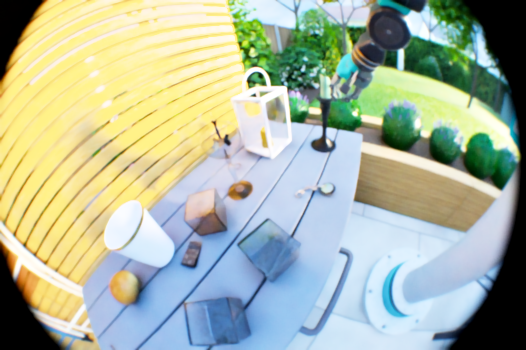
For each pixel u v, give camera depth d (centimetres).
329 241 27.4
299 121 101.3
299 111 96.2
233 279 25.5
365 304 40.0
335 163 44.1
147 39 34.2
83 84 22.8
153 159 51.1
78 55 17.2
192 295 23.2
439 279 15.0
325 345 32.7
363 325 33.9
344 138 52.9
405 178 57.1
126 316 16.9
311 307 18.5
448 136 39.2
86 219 30.5
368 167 69.7
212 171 54.0
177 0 34.0
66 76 16.7
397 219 68.1
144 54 35.9
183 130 59.2
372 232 69.2
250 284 24.2
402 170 56.5
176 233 36.2
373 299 39.8
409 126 53.1
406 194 60.6
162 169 55.3
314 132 60.0
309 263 25.1
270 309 19.8
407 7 5.7
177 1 34.3
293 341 38.5
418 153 59.5
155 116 47.7
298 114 96.9
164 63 43.4
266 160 52.4
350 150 47.1
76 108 23.3
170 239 32.8
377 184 71.6
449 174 37.1
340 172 40.9
